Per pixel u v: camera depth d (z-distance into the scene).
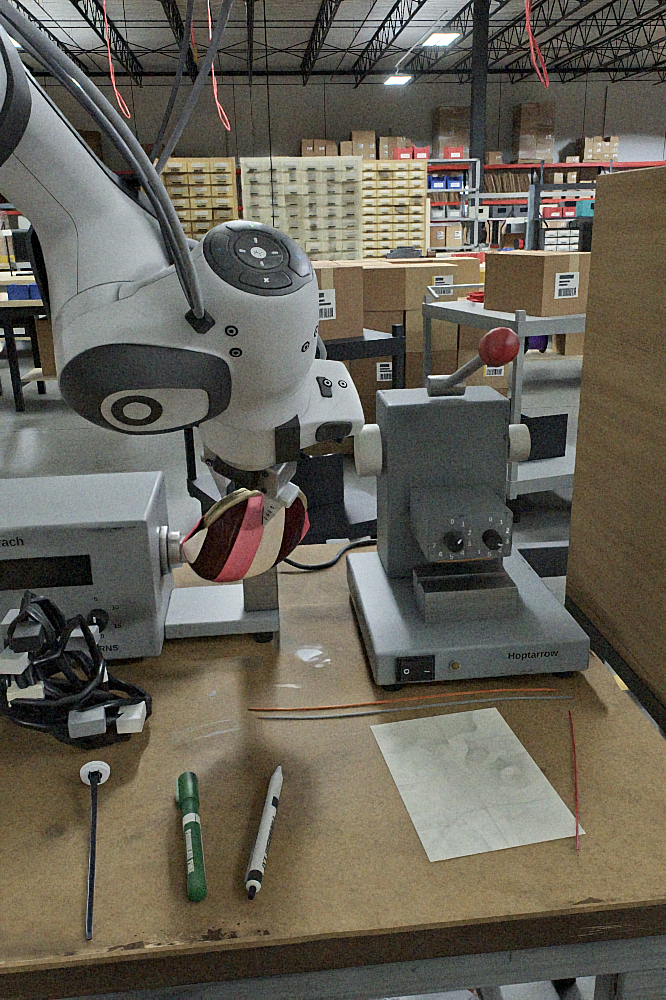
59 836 0.647
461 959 0.619
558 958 0.628
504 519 0.846
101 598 0.855
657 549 0.931
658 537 0.927
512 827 0.643
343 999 0.619
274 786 0.682
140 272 0.539
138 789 0.698
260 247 0.520
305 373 0.578
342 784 0.698
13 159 0.496
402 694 0.827
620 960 0.635
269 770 0.718
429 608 0.859
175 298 0.509
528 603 0.903
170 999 0.602
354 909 0.571
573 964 0.632
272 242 0.524
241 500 0.755
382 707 0.806
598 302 1.053
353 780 0.702
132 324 0.510
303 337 0.542
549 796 0.676
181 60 0.498
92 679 0.756
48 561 0.834
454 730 0.766
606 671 0.860
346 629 0.961
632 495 0.986
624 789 0.684
